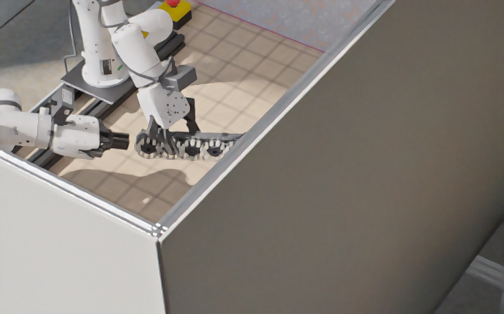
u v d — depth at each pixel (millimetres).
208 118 3353
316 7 3431
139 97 2951
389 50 2103
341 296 2355
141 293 1808
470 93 2528
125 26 2935
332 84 1966
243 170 1824
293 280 2134
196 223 1765
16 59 4697
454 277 2928
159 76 2884
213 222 1807
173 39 3526
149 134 2938
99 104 3359
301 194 2027
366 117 2130
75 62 4671
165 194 3163
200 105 3390
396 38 2108
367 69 2057
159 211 3123
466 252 2932
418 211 2537
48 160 3224
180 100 2985
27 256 1944
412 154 2383
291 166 1955
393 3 2043
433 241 2693
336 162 2096
